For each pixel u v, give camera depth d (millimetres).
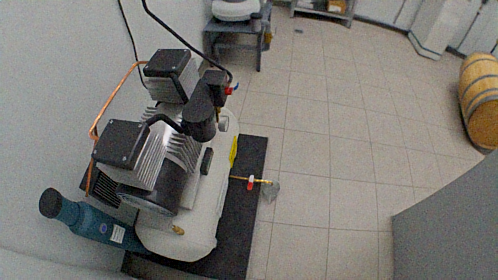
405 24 2262
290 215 1109
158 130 565
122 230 594
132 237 659
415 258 792
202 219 682
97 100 631
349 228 1075
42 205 328
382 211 1126
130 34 708
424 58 2105
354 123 1461
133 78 826
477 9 1640
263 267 960
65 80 464
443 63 2128
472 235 500
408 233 907
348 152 1331
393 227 1061
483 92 1146
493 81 1090
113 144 385
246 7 1334
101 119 670
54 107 441
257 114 1459
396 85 1740
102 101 659
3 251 227
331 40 2050
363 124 1462
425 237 768
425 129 1481
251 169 1133
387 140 1398
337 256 994
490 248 400
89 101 591
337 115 1491
